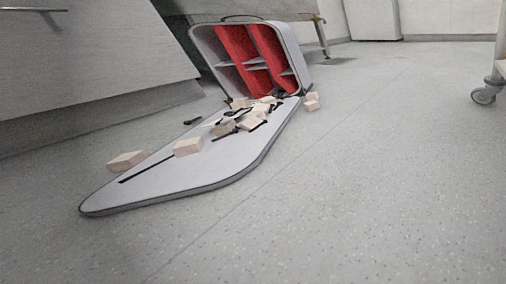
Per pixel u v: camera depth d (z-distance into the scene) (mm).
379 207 250
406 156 341
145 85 505
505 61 419
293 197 270
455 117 466
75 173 332
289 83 619
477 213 238
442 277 181
